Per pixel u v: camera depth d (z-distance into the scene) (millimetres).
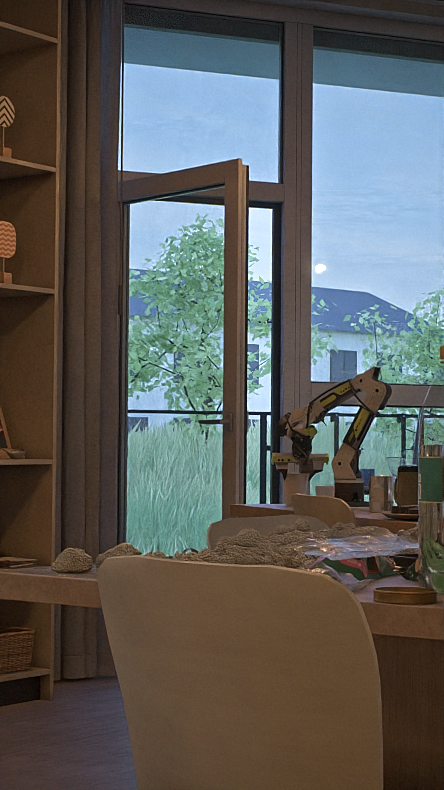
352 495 4903
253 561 2371
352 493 4904
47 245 5899
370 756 1810
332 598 1784
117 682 6284
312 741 1836
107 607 2059
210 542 2906
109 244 6412
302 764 1849
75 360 6319
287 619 1821
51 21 5921
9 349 6005
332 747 1826
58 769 4596
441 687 2295
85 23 6372
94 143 6396
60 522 6280
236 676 1886
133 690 2046
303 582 1798
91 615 6330
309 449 5036
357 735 1810
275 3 7029
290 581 1807
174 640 1948
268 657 1849
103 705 5728
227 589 1866
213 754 1934
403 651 2336
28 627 5899
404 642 2335
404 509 4219
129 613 2009
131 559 1979
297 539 2814
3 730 5213
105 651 6369
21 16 6020
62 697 5901
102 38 6463
